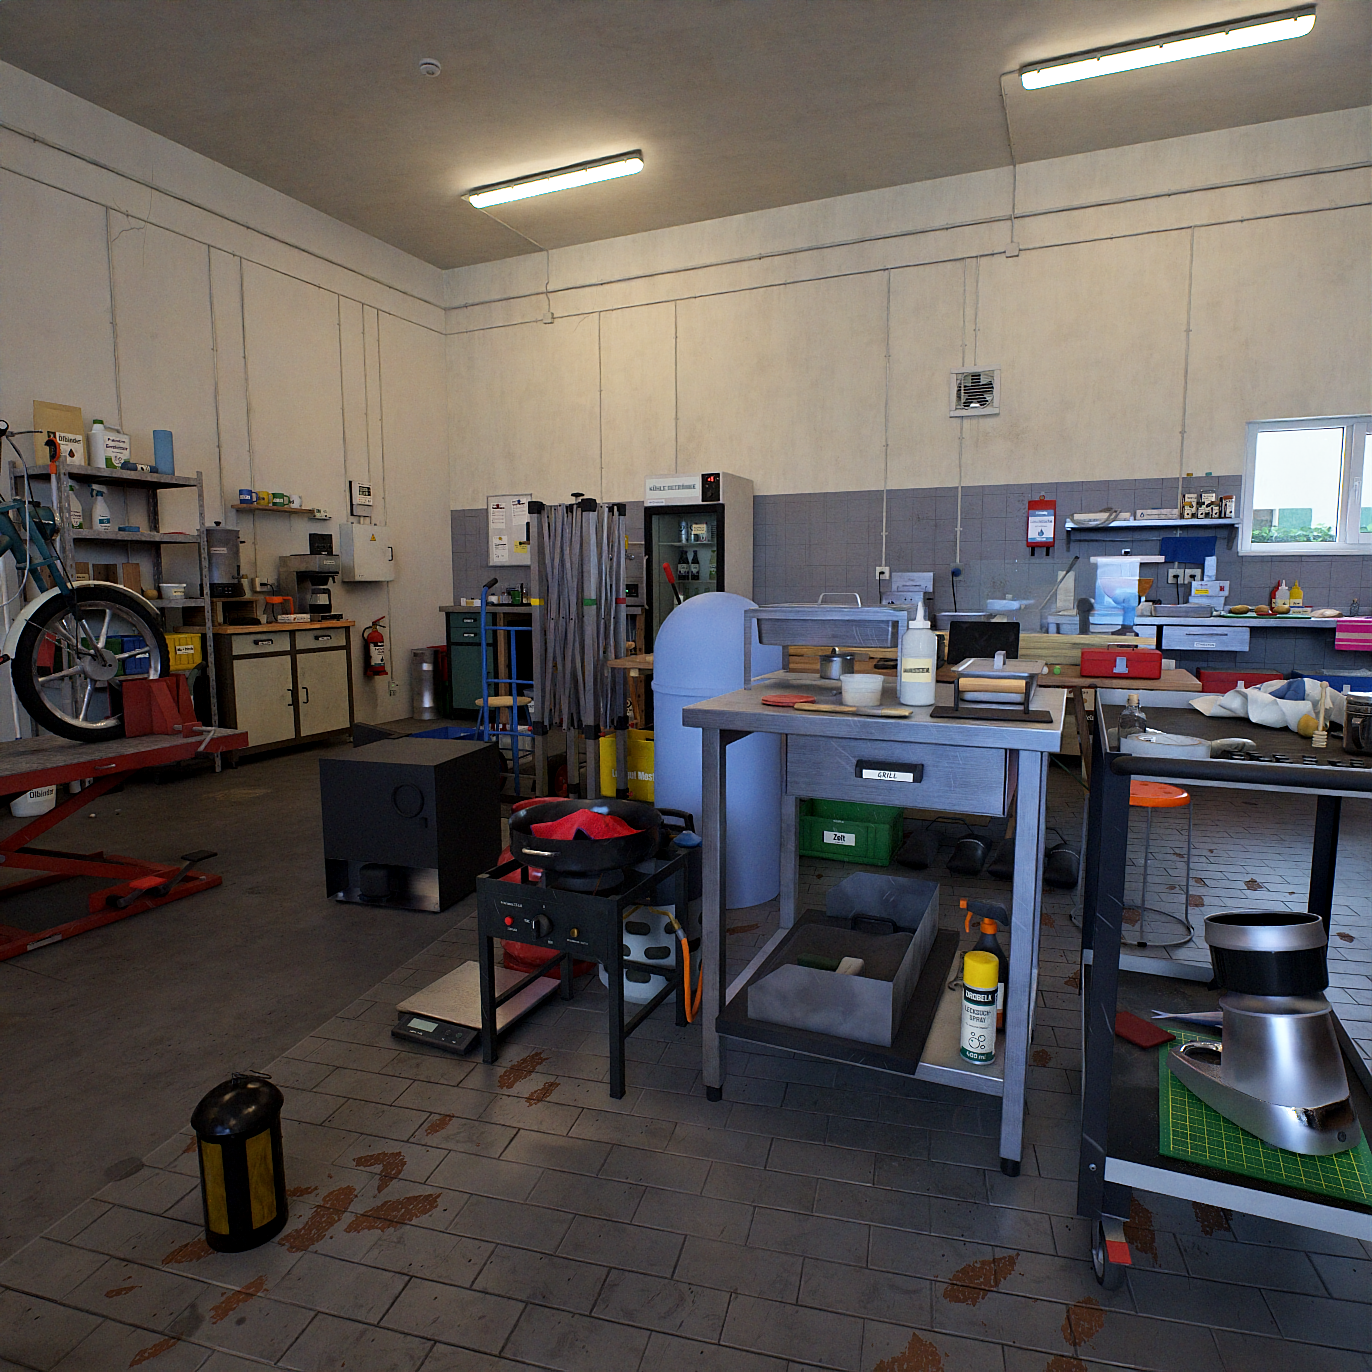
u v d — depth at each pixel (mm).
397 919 2854
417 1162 1646
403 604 7076
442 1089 1888
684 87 4605
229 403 5537
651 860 1956
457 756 2970
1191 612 4763
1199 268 5122
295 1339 1249
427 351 7192
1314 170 4815
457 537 7551
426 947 2633
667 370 6586
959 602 5898
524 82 4547
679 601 3746
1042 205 5429
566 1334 1261
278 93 4612
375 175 5581
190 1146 1686
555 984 2290
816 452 6189
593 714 3795
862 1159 1652
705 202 6030
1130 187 5221
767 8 3955
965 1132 1731
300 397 6043
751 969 2049
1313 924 1373
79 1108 1805
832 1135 1726
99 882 3200
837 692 1912
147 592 4711
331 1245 1433
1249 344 5061
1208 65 4364
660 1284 1354
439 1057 2018
